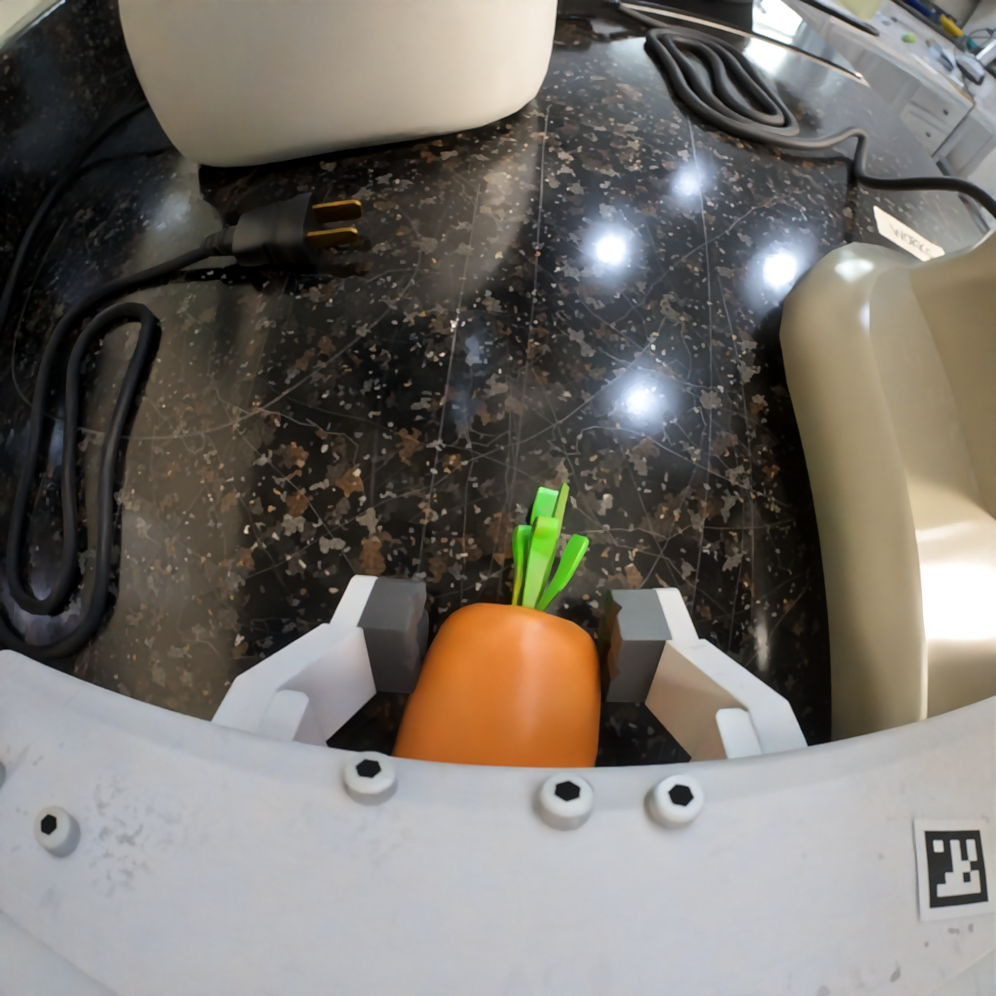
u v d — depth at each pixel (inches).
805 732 4.42
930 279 4.09
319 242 5.24
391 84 4.68
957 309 3.79
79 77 5.30
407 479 4.91
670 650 3.06
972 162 53.39
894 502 3.71
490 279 5.55
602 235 5.82
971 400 3.77
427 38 4.10
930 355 4.11
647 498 4.98
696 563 4.84
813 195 6.53
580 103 6.67
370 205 5.80
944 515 3.63
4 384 4.98
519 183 6.01
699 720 2.87
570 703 3.13
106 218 5.79
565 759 3.00
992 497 3.60
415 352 5.26
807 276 4.92
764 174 6.53
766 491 5.07
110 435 4.68
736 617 4.72
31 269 5.54
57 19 3.50
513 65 4.94
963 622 3.36
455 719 3.04
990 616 3.39
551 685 3.13
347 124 5.20
